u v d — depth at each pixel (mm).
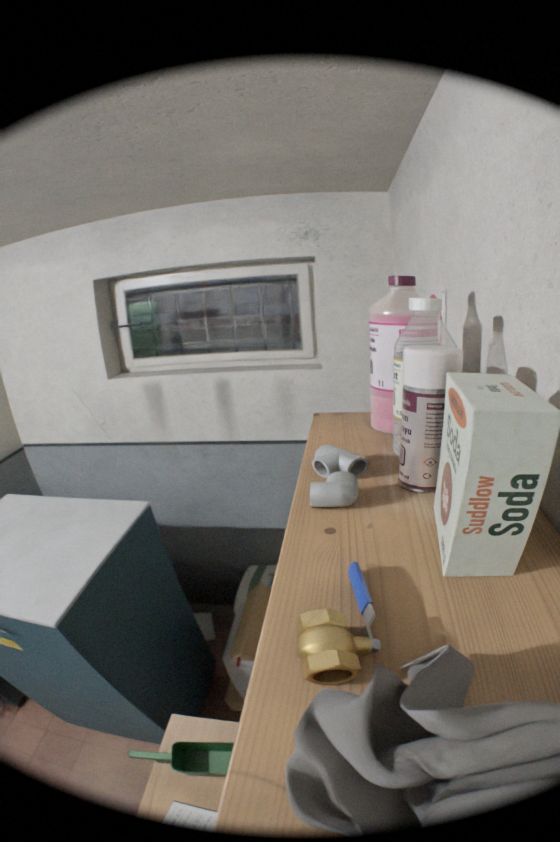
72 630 761
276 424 1634
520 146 252
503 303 423
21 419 1710
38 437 1750
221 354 1621
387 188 1115
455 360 341
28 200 802
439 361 338
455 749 107
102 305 1487
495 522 249
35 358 1557
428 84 358
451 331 677
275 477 1751
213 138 619
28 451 1794
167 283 1485
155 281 1482
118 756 1111
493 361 486
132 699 917
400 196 948
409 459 394
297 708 174
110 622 926
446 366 341
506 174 309
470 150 372
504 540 255
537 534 317
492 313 465
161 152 664
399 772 105
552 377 332
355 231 1252
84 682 863
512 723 106
